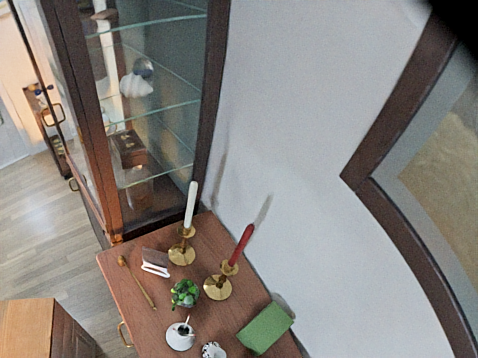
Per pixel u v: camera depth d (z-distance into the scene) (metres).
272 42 0.297
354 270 0.410
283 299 0.708
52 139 2.276
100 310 1.789
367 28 0.138
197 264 0.826
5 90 1.726
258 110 0.449
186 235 0.710
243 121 0.514
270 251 0.679
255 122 0.480
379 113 0.203
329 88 0.265
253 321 0.681
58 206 2.145
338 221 0.403
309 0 0.175
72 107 0.481
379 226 0.314
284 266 0.643
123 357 1.666
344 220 0.387
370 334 0.415
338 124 0.293
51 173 2.299
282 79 0.339
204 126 0.609
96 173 0.672
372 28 0.131
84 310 1.811
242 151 0.583
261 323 0.675
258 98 0.426
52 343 0.966
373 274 0.365
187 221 0.663
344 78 0.228
